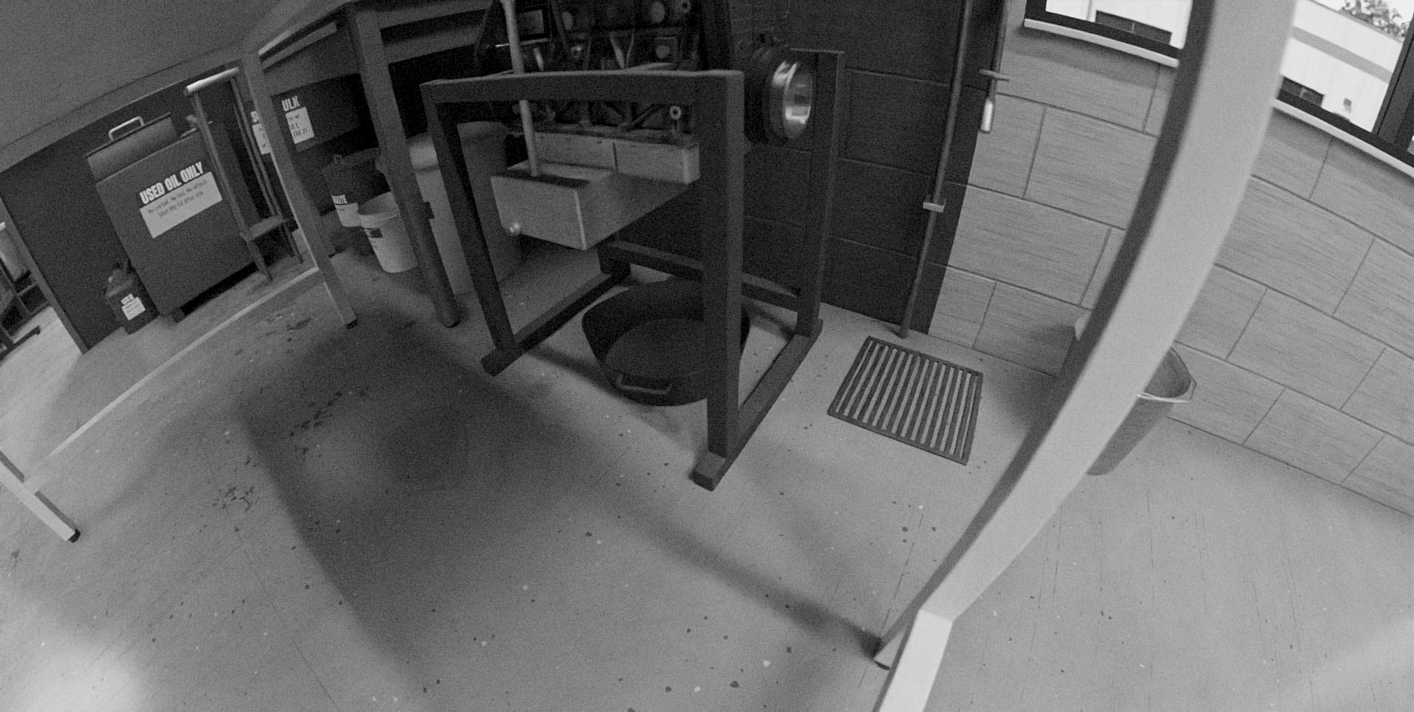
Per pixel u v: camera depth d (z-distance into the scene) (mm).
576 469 883
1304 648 383
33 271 952
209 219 1400
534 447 926
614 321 1173
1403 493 455
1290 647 398
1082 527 705
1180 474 751
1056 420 260
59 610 445
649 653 613
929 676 387
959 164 906
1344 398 542
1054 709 477
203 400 1026
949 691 533
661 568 723
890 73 879
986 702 510
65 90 317
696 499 827
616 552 746
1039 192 839
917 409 965
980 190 910
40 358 1245
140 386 749
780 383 997
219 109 1593
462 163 842
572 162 797
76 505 666
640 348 1158
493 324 1054
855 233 1133
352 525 761
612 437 945
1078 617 578
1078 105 705
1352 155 380
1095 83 664
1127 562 632
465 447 924
